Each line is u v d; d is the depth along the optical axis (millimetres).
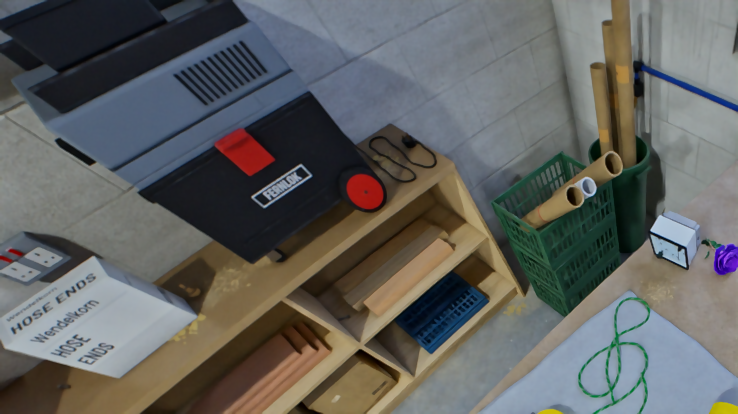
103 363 925
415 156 1292
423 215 1718
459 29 1352
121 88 666
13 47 669
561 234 1683
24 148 781
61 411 934
